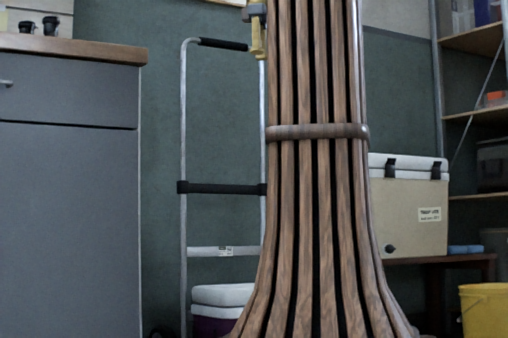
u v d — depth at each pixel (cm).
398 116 306.0
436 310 300.5
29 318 157.1
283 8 154.5
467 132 329.5
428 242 258.5
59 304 161.2
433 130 317.0
